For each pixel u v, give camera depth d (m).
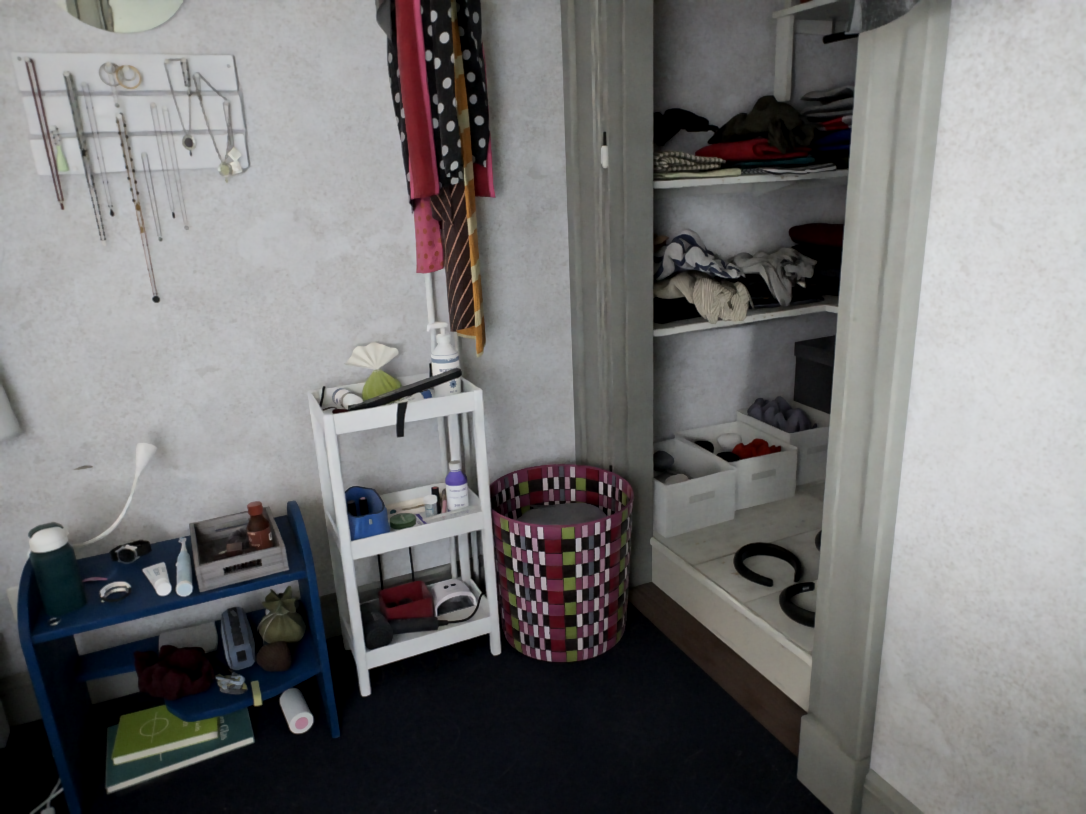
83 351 1.647
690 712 1.716
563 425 2.208
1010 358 1.010
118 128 1.539
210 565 1.491
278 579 1.542
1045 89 0.915
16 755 1.679
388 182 1.824
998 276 1.007
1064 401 0.955
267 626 1.681
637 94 1.831
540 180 1.985
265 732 1.714
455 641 1.883
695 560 2.066
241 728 1.707
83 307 1.626
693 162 2.003
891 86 1.087
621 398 2.055
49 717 1.420
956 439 1.105
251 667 1.634
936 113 1.042
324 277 1.819
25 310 1.584
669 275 2.293
